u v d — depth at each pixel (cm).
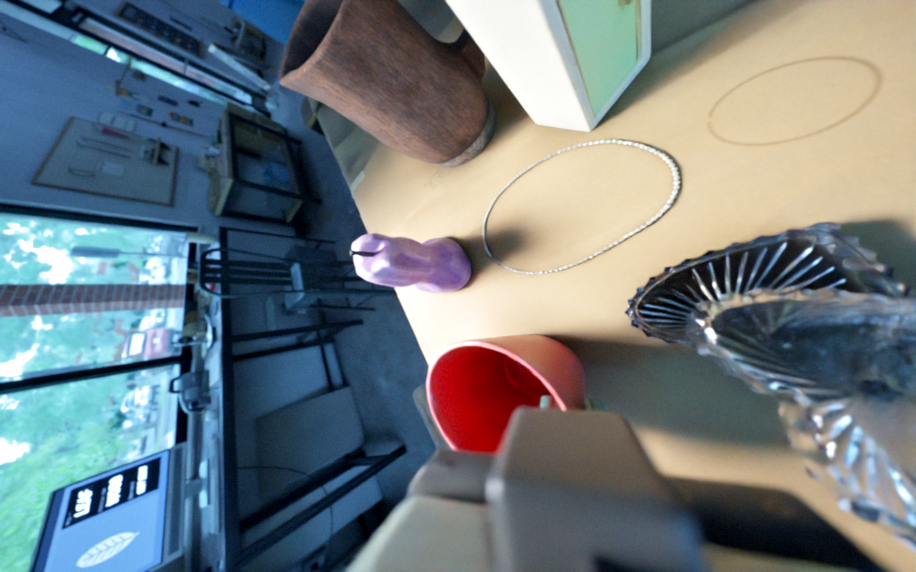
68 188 185.6
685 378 16.5
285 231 291.2
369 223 43.5
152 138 254.4
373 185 43.8
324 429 178.1
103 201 195.8
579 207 21.8
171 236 1646.0
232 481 106.2
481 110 24.6
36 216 174.2
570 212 22.3
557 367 15.0
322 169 291.3
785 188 14.7
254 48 558.6
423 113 21.8
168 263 2302.0
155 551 102.4
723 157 16.5
